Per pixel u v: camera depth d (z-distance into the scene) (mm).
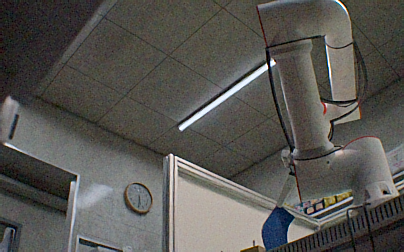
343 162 982
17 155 3009
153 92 3367
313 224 2188
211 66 3146
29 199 4527
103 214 3264
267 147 4086
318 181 990
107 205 3340
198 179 1712
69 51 2948
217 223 1670
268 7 954
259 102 3513
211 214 1672
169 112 3586
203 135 3882
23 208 4407
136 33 2847
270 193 3989
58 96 3355
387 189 901
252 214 1874
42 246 4342
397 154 2772
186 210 1579
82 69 3111
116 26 2784
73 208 3078
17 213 4315
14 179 4502
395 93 3276
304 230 2141
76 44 2896
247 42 2953
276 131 3868
